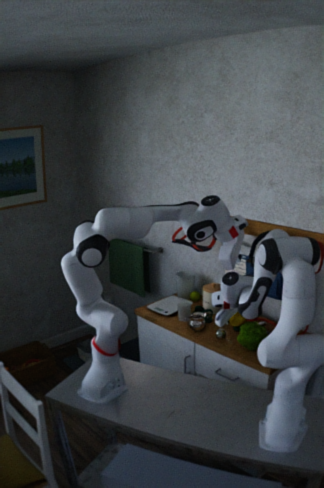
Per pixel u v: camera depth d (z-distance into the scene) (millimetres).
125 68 2641
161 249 2707
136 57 2541
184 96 2311
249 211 2142
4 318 3051
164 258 2711
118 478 1686
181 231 2546
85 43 2071
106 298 3279
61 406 1555
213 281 2427
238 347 1875
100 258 1372
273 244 1293
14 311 3108
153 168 2624
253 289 1528
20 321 3158
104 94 2861
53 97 3036
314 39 1653
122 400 1573
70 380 1702
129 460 1816
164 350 2201
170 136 2458
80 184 3309
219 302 1758
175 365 2157
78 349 3204
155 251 2682
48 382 2876
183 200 2482
